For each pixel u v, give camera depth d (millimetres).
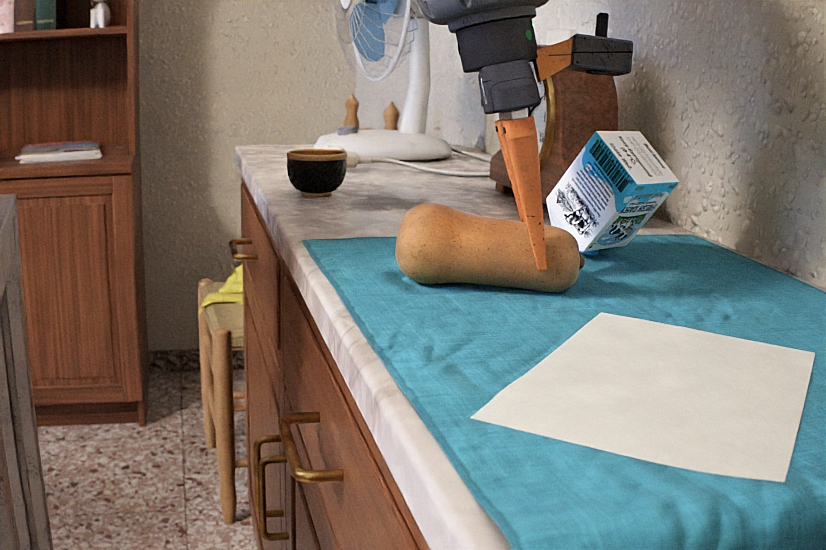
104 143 2510
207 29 2478
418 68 1383
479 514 325
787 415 409
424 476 359
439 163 1330
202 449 2234
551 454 373
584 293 625
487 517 323
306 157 972
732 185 808
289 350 874
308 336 734
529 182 560
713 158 837
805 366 476
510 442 384
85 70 2434
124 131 2511
